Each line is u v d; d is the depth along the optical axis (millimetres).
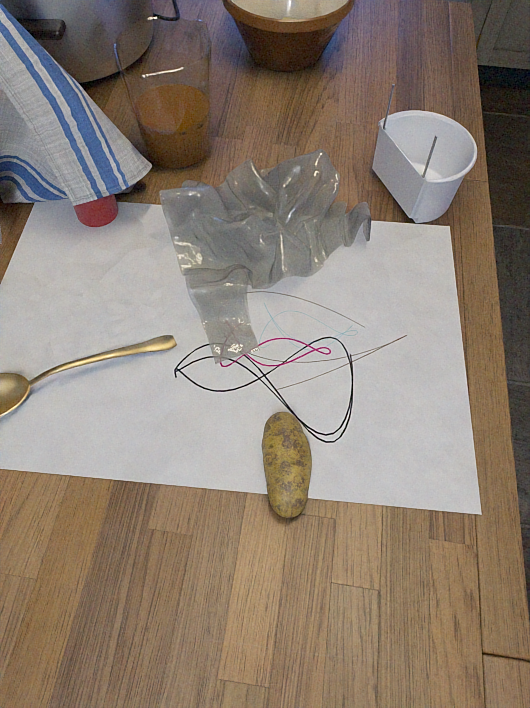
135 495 521
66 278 652
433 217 699
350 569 488
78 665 449
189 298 638
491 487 527
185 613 469
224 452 543
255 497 521
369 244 682
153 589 479
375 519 511
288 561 492
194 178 741
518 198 2000
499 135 2178
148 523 508
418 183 648
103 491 522
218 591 478
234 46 899
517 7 2017
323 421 560
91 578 483
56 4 720
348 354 601
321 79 856
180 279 652
